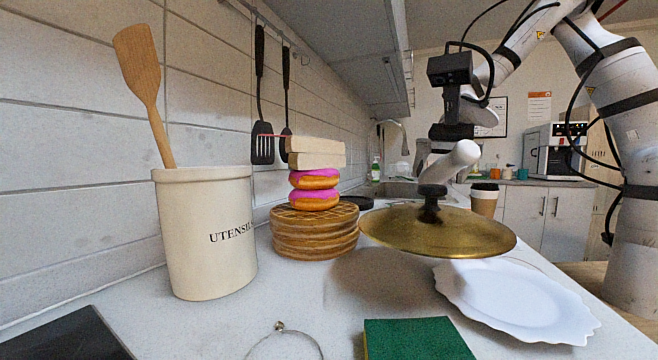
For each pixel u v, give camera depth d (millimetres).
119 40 152
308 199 341
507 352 139
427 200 229
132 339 150
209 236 205
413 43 1963
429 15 1524
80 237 205
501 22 1528
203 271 204
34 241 171
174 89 303
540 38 357
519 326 153
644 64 269
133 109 253
